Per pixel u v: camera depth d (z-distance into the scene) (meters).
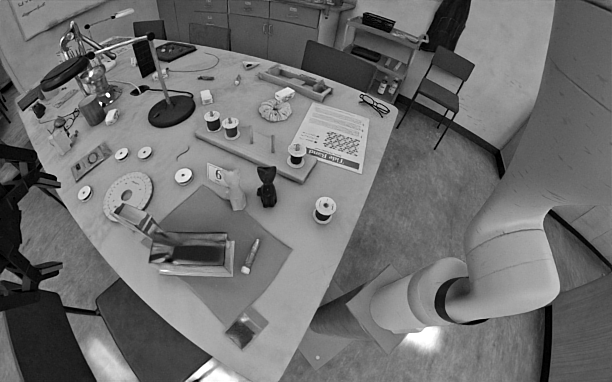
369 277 1.172
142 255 0.389
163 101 0.649
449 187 1.665
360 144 0.661
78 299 0.803
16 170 1.118
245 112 0.684
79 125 0.576
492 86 1.632
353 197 0.547
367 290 0.414
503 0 1.022
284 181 0.547
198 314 0.350
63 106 0.637
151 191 0.467
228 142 0.571
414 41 1.562
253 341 0.341
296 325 0.368
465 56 1.590
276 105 0.694
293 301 0.393
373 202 1.467
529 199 0.104
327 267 0.439
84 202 0.423
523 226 0.141
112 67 0.834
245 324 0.356
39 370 0.163
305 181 0.555
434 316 0.225
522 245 0.134
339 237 0.481
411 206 1.493
